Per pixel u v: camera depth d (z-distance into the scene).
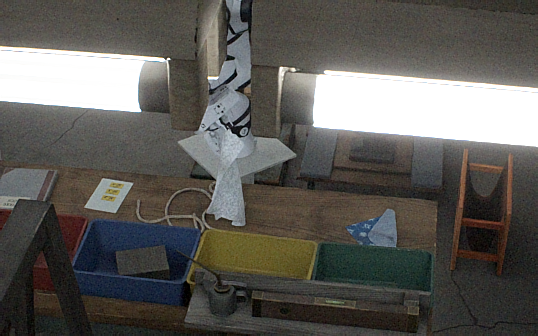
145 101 0.766
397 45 0.714
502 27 0.702
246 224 3.649
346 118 0.749
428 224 3.652
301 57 0.727
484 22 0.703
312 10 0.717
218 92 3.276
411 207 3.730
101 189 3.805
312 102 0.748
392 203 3.748
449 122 0.739
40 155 5.468
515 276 4.714
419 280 3.379
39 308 3.309
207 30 0.769
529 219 5.049
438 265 4.777
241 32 3.797
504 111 0.732
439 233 4.963
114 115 5.780
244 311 2.896
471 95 0.740
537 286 4.658
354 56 0.720
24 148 5.519
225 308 2.863
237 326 2.848
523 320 4.482
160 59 0.837
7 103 5.880
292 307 2.837
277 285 2.941
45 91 0.774
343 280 3.409
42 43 0.751
